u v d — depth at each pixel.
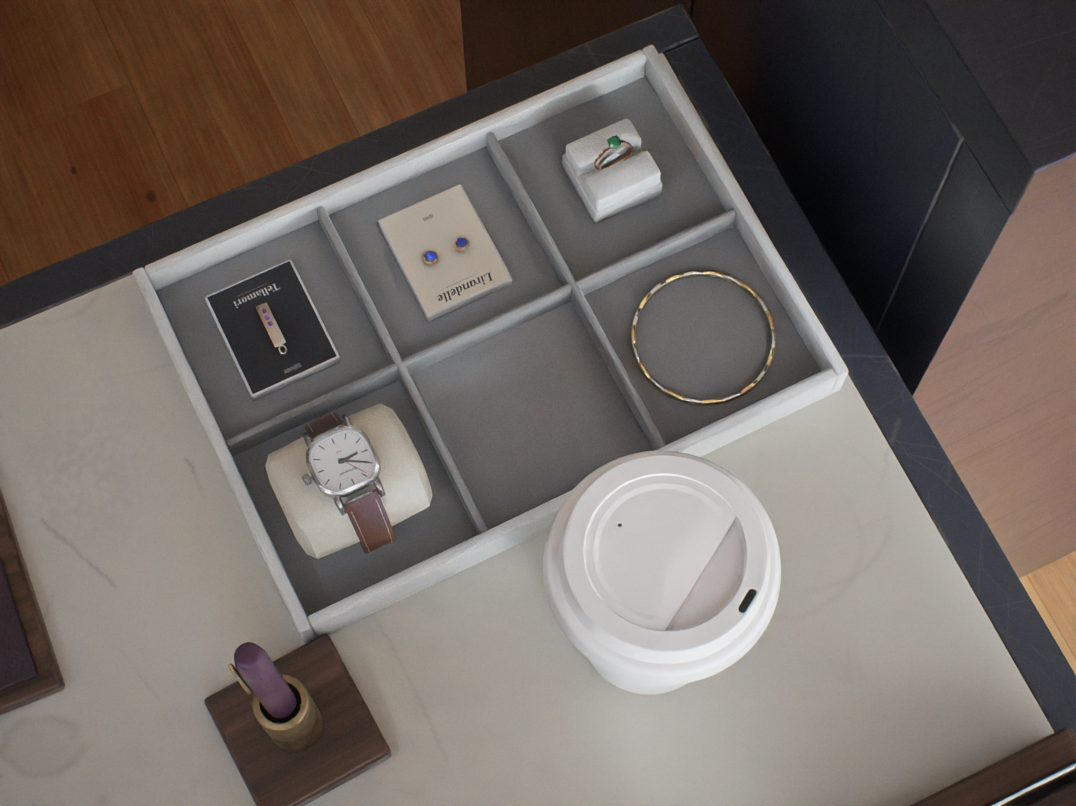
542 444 0.827
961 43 0.700
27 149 1.896
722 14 0.929
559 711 0.791
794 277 0.863
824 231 0.923
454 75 1.928
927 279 0.823
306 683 0.783
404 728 0.788
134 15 1.953
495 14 1.418
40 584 0.810
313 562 0.808
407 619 0.805
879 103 0.789
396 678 0.796
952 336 0.838
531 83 0.899
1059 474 1.311
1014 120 0.688
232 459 0.806
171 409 0.839
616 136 0.839
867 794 0.779
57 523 0.820
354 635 0.802
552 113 0.882
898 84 0.762
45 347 0.849
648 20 0.911
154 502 0.823
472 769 0.782
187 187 1.882
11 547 0.806
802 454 0.832
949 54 0.706
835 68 0.819
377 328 0.832
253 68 1.930
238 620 0.805
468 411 0.833
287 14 1.954
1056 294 0.856
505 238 0.863
